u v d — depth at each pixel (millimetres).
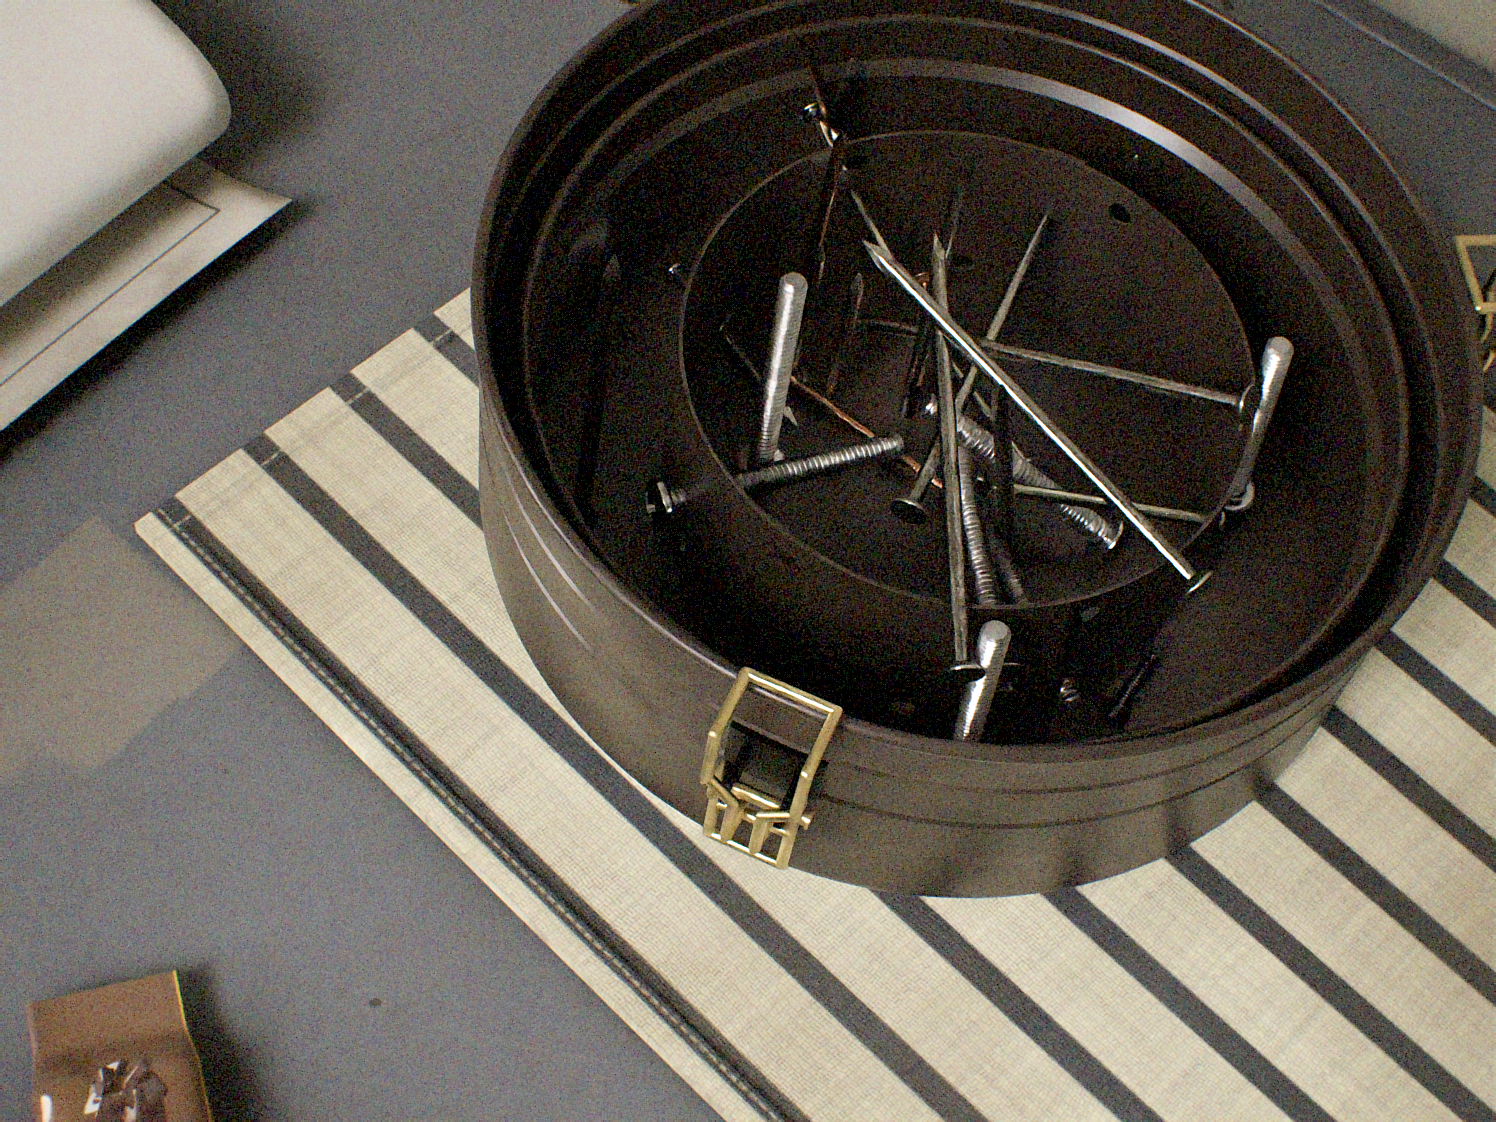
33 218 532
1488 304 499
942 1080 482
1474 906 515
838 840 481
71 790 502
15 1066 469
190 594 530
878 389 569
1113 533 543
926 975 494
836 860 489
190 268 564
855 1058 483
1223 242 571
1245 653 542
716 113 555
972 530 516
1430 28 668
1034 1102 482
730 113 557
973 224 568
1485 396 590
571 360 563
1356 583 486
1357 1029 497
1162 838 495
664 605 532
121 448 549
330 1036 479
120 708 513
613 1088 479
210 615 528
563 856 501
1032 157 544
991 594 508
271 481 543
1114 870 501
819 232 544
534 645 508
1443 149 640
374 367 562
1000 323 544
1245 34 540
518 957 492
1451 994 503
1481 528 569
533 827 504
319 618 525
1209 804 490
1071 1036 490
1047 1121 480
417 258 586
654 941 493
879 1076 482
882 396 568
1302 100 539
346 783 509
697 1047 481
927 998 492
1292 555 557
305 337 570
